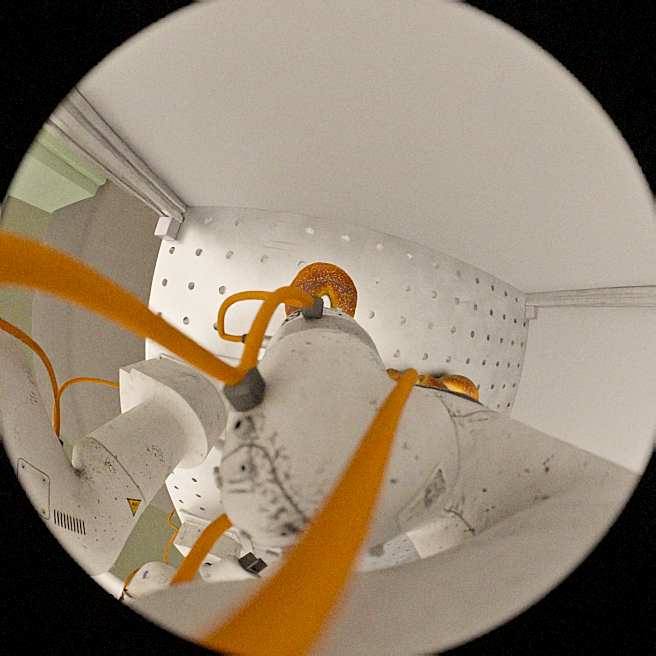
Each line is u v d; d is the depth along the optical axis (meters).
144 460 0.089
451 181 0.130
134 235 0.880
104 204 0.781
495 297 0.312
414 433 0.051
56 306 0.695
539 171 0.066
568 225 0.091
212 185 0.183
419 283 0.285
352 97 0.073
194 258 0.237
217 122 0.089
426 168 0.126
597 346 0.141
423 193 0.162
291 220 0.255
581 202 0.055
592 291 0.148
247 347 0.057
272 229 0.263
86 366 0.815
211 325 0.245
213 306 0.244
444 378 0.267
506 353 0.324
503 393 0.328
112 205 0.806
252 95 0.069
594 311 0.153
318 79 0.060
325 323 0.102
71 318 0.765
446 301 0.293
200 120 0.082
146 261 0.912
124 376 0.150
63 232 0.649
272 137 0.115
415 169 0.132
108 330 0.868
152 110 0.051
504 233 0.171
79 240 0.740
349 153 0.130
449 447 0.051
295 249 0.257
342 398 0.056
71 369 0.764
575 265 0.136
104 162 0.060
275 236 0.253
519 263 0.221
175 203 0.199
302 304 0.107
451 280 0.294
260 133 0.109
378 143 0.112
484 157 0.087
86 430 0.781
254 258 0.250
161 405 0.152
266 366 0.076
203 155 0.127
